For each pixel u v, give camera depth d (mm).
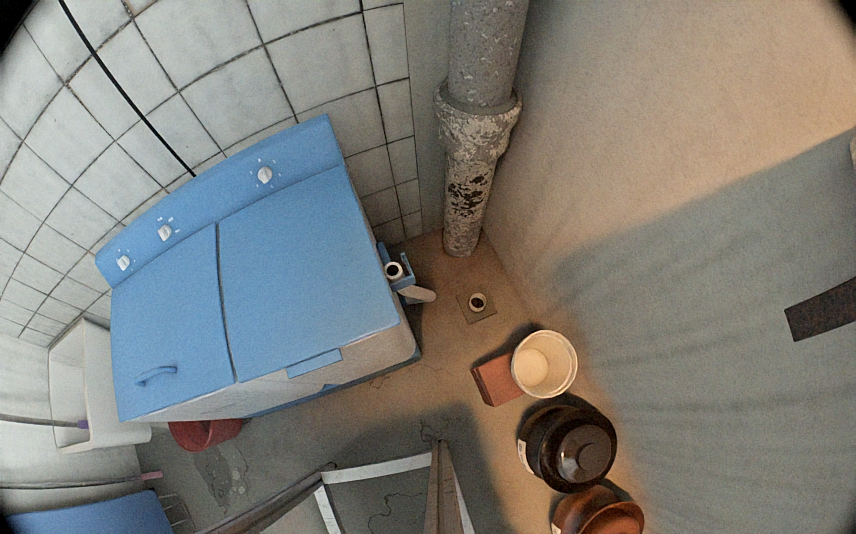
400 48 391
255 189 423
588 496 595
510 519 705
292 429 806
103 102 185
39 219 200
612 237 432
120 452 617
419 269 986
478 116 429
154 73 216
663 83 218
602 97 318
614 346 522
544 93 429
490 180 645
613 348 528
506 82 388
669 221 304
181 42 207
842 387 76
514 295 952
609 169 377
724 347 257
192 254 396
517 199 708
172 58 217
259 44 282
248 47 277
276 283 377
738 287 222
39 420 239
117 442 438
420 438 805
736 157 175
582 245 525
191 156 380
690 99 196
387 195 759
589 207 461
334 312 363
